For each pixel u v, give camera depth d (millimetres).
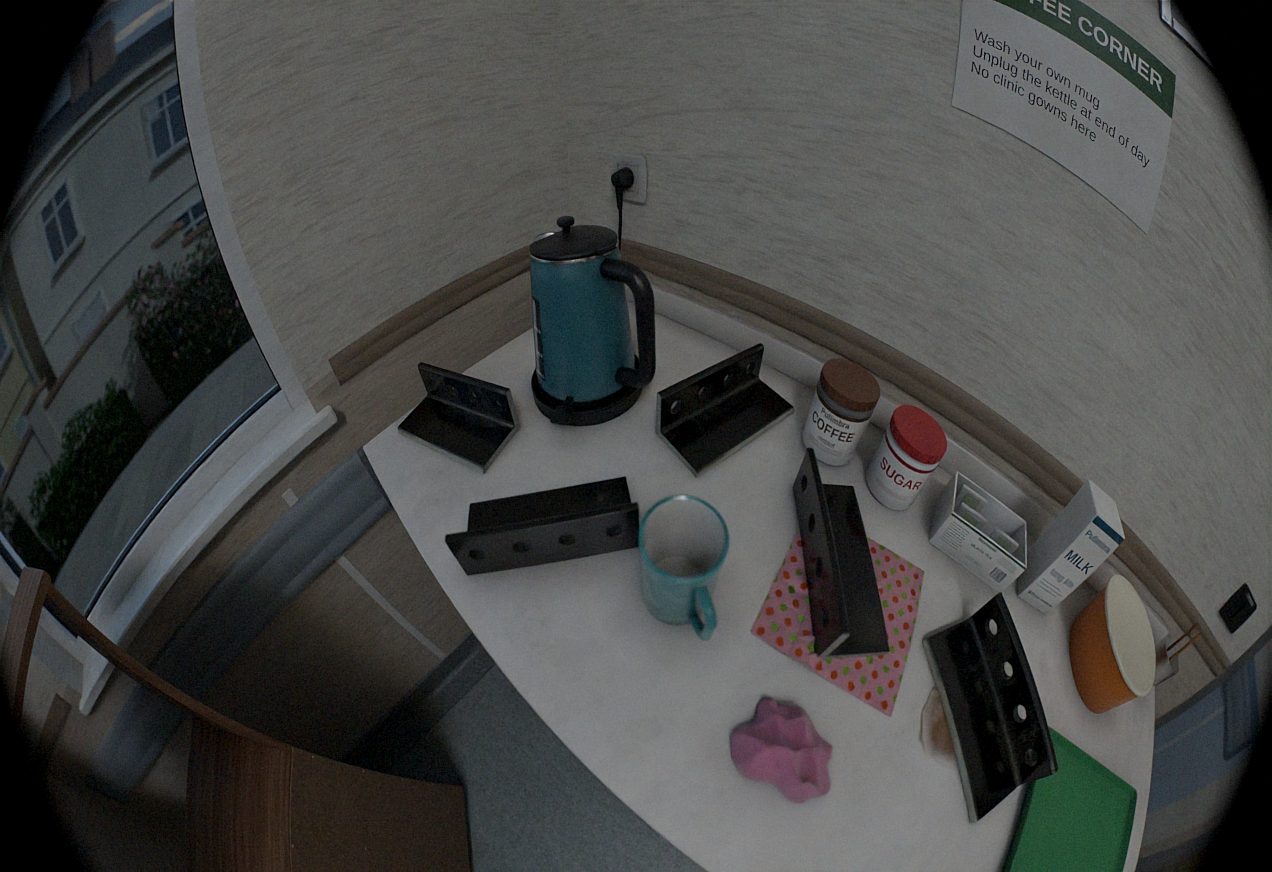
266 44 166
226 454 419
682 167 552
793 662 336
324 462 554
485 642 353
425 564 865
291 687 593
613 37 461
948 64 214
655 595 335
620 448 522
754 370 583
